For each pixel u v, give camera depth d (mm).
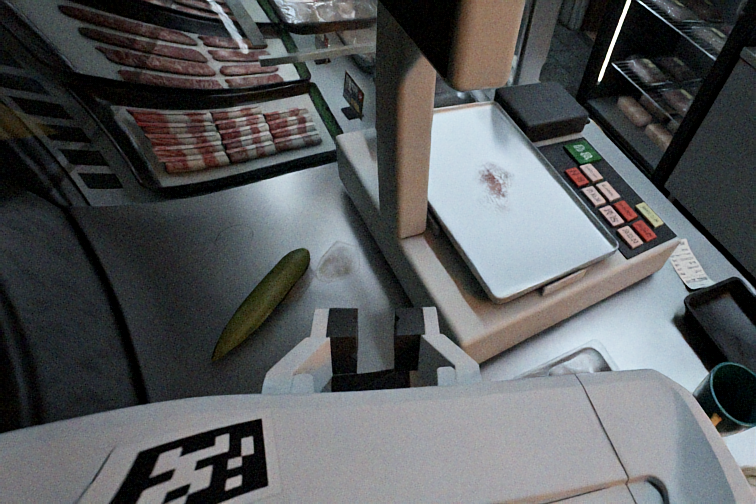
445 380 138
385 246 591
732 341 729
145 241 538
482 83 311
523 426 122
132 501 85
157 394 445
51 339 393
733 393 617
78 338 415
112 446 92
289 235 609
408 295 583
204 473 89
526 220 602
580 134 802
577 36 3262
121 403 414
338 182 692
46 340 389
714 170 1965
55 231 500
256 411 103
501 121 721
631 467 120
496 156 664
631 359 653
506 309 529
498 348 559
